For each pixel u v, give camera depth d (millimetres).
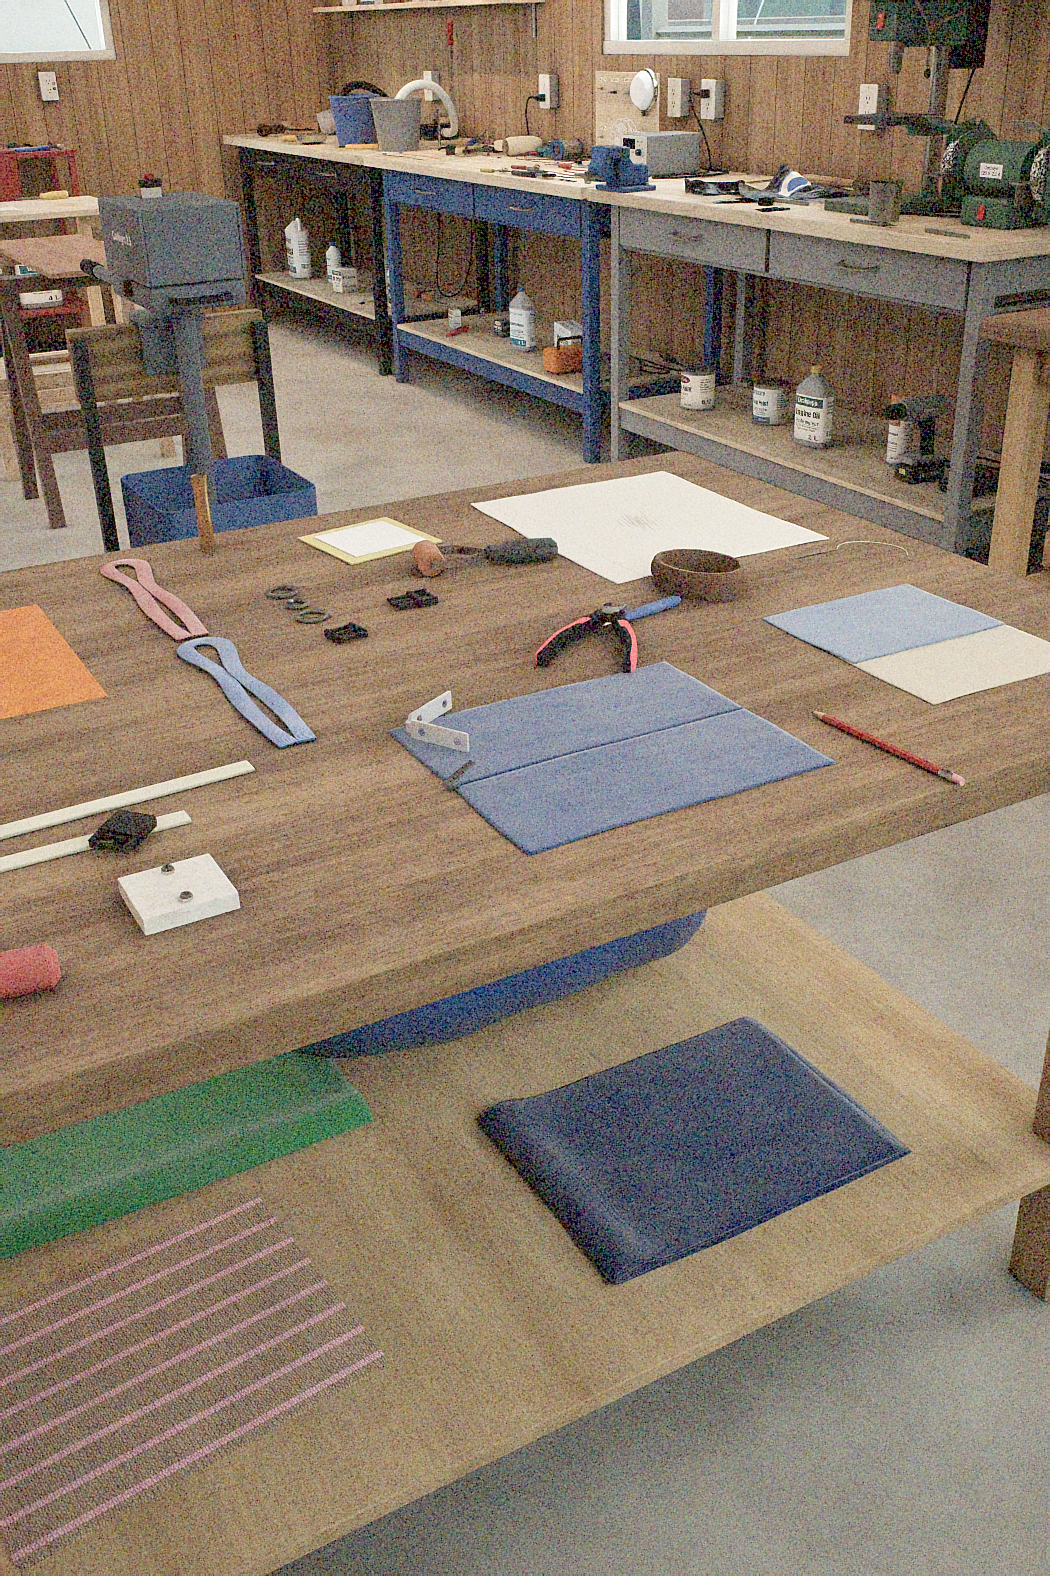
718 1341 1445
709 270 5064
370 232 6208
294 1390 1391
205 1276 1521
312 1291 1499
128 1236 1578
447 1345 1437
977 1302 1752
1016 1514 1504
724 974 1983
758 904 2137
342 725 1342
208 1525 1271
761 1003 1923
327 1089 1776
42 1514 1281
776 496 1947
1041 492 3831
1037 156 3364
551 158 5606
